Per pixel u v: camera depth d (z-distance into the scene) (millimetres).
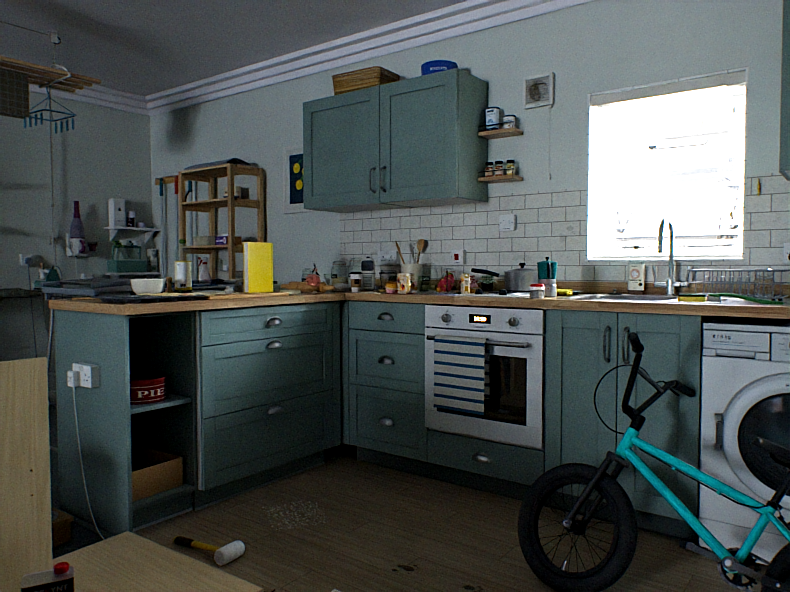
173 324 2688
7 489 1543
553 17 3167
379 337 3158
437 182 3241
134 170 5267
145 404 2506
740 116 2885
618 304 2409
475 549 2307
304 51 4087
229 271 4280
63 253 4818
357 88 3601
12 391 1547
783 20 2296
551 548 2314
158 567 1922
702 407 2242
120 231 5182
